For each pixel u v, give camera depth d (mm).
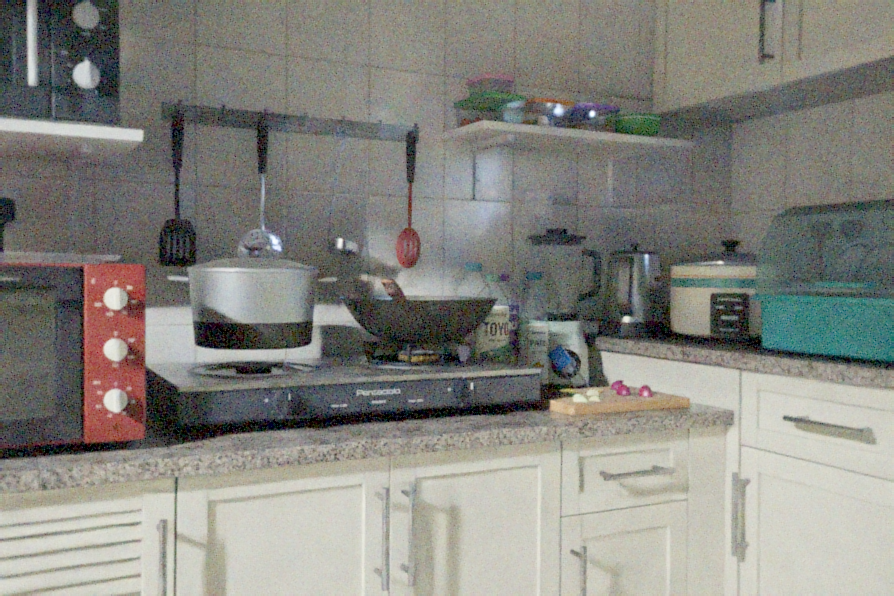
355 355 2055
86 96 1455
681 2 2336
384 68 2069
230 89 1906
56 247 1759
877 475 1514
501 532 1586
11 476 1193
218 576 1356
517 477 1599
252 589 1381
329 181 2014
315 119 1991
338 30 2014
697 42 2282
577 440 1648
